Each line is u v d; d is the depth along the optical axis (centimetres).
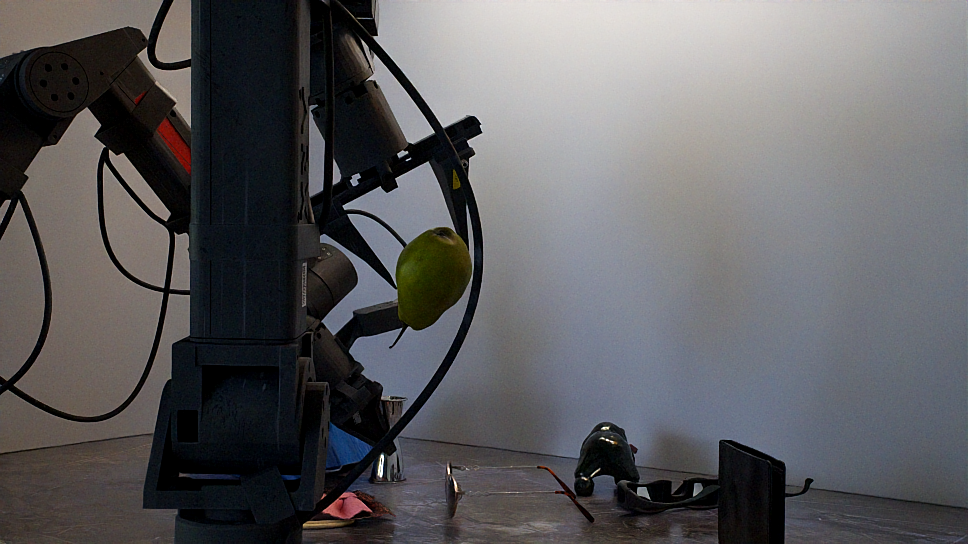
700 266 119.3
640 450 122.8
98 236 132.7
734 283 117.1
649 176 123.0
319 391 52.1
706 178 119.2
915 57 107.3
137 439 134.9
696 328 119.4
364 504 90.7
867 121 109.7
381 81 145.4
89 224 131.5
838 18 111.6
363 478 111.1
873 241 109.1
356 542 83.5
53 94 83.7
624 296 124.4
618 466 104.7
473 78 137.0
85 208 131.0
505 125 134.1
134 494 100.4
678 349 120.5
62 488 102.6
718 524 85.9
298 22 49.9
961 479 104.1
